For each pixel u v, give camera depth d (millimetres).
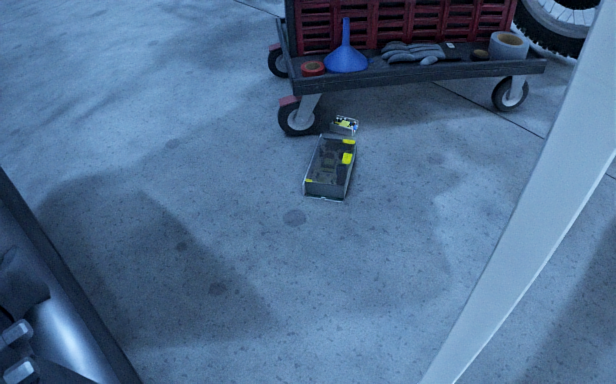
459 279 812
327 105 1249
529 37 1428
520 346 701
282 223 936
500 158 1056
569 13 1785
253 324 766
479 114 1195
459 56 1043
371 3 1015
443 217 926
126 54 1603
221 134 1174
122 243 913
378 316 767
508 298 245
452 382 366
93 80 1471
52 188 1056
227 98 1305
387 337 736
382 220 929
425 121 1176
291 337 745
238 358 719
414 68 1003
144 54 1585
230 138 1159
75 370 494
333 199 977
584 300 752
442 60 1066
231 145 1137
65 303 552
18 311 425
